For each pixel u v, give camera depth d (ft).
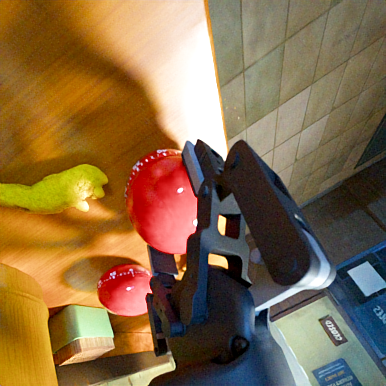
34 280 0.491
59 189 0.303
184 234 0.359
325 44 2.393
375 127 4.114
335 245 5.358
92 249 0.495
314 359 4.713
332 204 5.616
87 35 0.215
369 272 5.014
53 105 0.249
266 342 0.213
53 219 0.382
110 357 0.993
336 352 4.618
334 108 3.265
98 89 0.254
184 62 0.267
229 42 2.011
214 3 1.746
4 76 0.215
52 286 0.553
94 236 0.462
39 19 0.195
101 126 0.289
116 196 0.396
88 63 0.232
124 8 0.210
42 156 0.290
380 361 4.515
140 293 0.552
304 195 5.293
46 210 0.320
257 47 2.141
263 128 3.026
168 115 0.312
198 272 0.229
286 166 3.993
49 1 0.189
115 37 0.224
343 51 2.549
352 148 4.410
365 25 2.398
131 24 0.221
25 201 0.298
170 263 0.472
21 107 0.240
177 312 0.332
